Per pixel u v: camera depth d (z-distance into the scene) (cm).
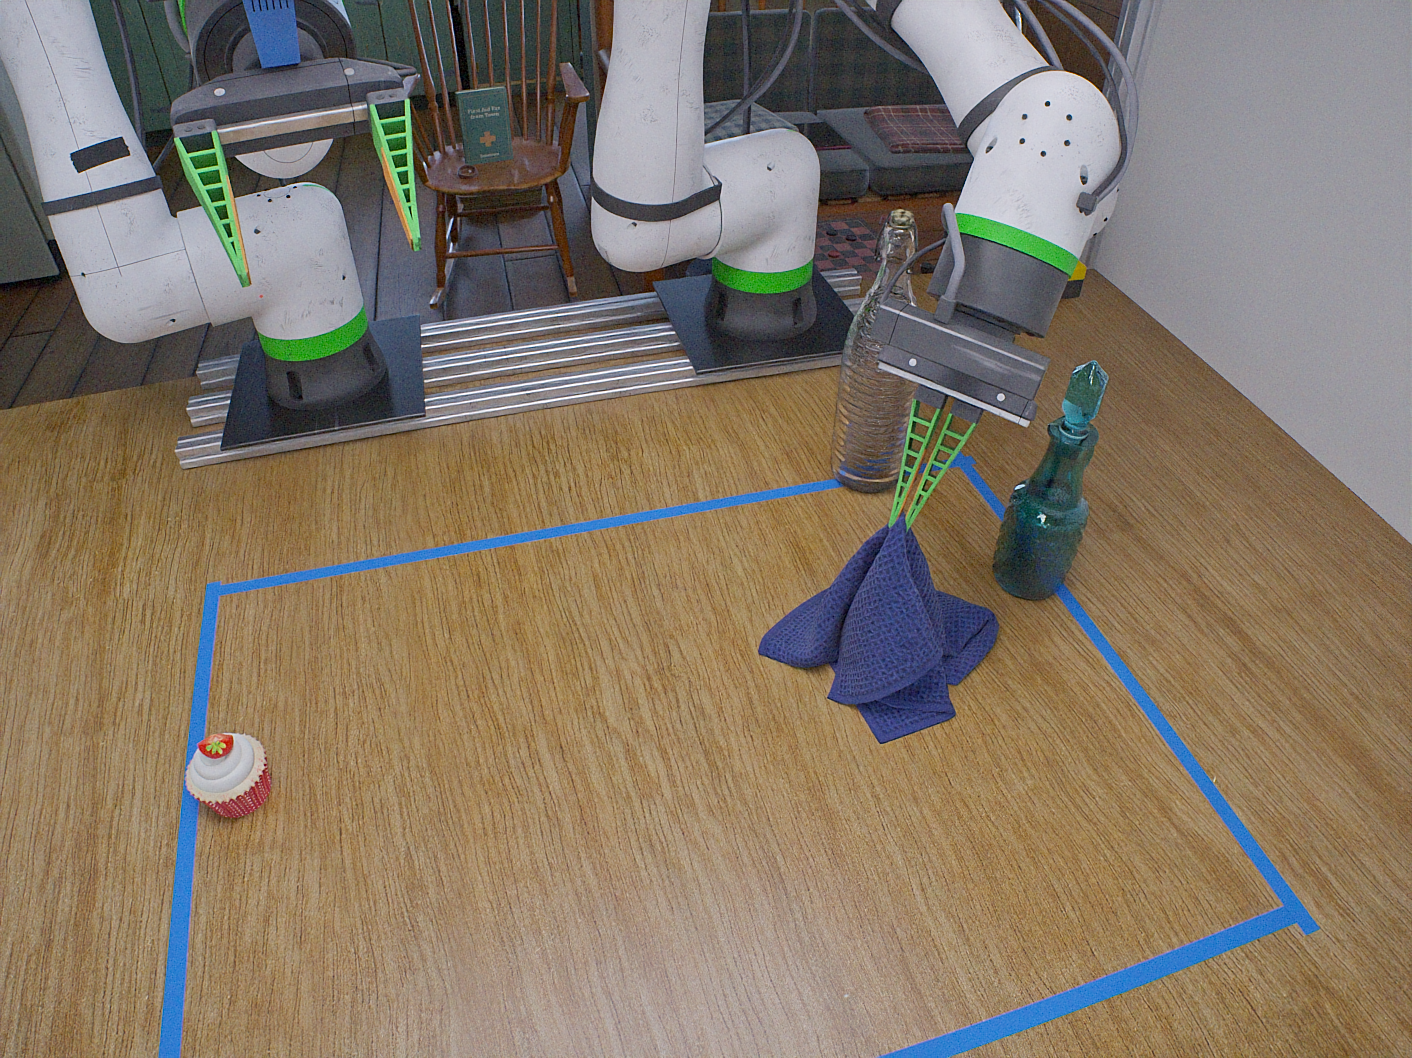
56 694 82.8
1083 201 64.1
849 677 83.7
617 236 104.6
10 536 99.5
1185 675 85.7
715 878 71.0
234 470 108.5
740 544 99.4
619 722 82.2
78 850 70.9
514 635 89.7
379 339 123.8
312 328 105.7
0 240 302.9
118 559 96.8
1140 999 63.0
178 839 72.1
